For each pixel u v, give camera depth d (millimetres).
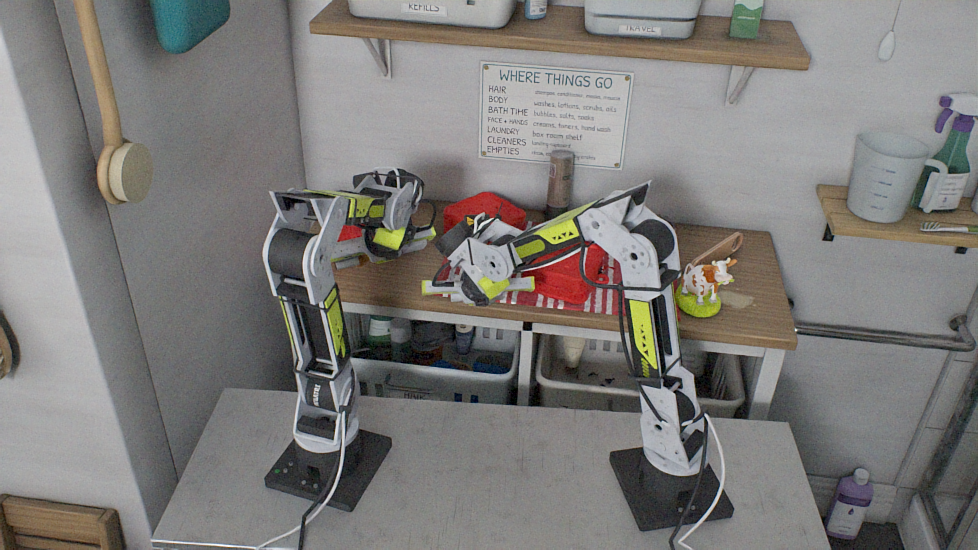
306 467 1208
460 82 1672
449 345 1978
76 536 1297
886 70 1541
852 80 1560
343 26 1429
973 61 1510
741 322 1483
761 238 1726
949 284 1762
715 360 1843
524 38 1396
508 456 1286
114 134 1009
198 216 1351
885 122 1594
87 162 1038
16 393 1166
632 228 1119
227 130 1426
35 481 1270
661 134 1672
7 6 871
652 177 1726
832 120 1606
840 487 2030
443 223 1681
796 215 1726
